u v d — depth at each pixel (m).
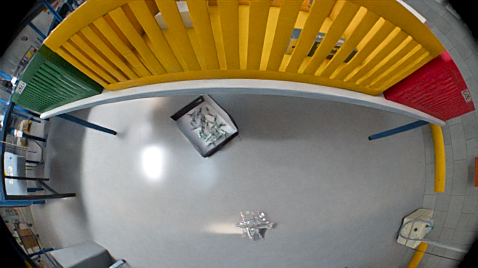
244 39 0.259
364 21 0.077
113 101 0.253
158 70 0.197
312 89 0.237
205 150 0.812
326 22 0.297
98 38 0.090
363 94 0.239
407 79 0.156
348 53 0.140
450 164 0.411
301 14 0.301
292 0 0.079
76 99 0.230
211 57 0.179
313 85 0.239
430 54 0.058
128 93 0.237
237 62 0.192
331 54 0.231
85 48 0.094
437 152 0.598
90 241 0.575
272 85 0.237
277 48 0.157
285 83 0.239
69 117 0.416
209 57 0.179
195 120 0.851
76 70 0.143
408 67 0.123
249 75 0.226
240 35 0.262
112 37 0.100
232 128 0.840
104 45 0.107
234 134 0.759
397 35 0.071
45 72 0.081
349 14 0.076
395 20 0.051
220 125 0.820
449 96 0.102
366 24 0.080
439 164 0.551
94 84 0.209
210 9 0.302
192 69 0.206
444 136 0.521
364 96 0.238
